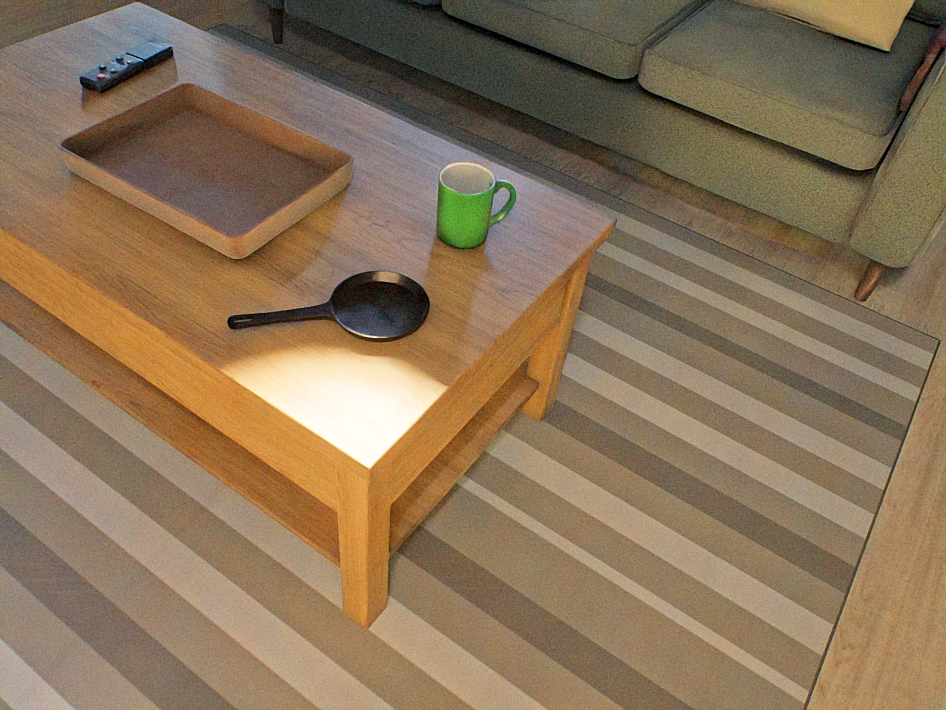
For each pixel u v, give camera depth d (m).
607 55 1.799
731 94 1.686
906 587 1.336
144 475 1.352
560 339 1.351
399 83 2.401
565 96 1.957
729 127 1.783
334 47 2.529
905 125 1.566
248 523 1.305
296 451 1.008
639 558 1.324
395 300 1.048
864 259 1.980
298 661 1.154
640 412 1.551
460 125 2.255
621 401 1.567
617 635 1.226
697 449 1.499
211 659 1.145
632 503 1.400
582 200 2.043
